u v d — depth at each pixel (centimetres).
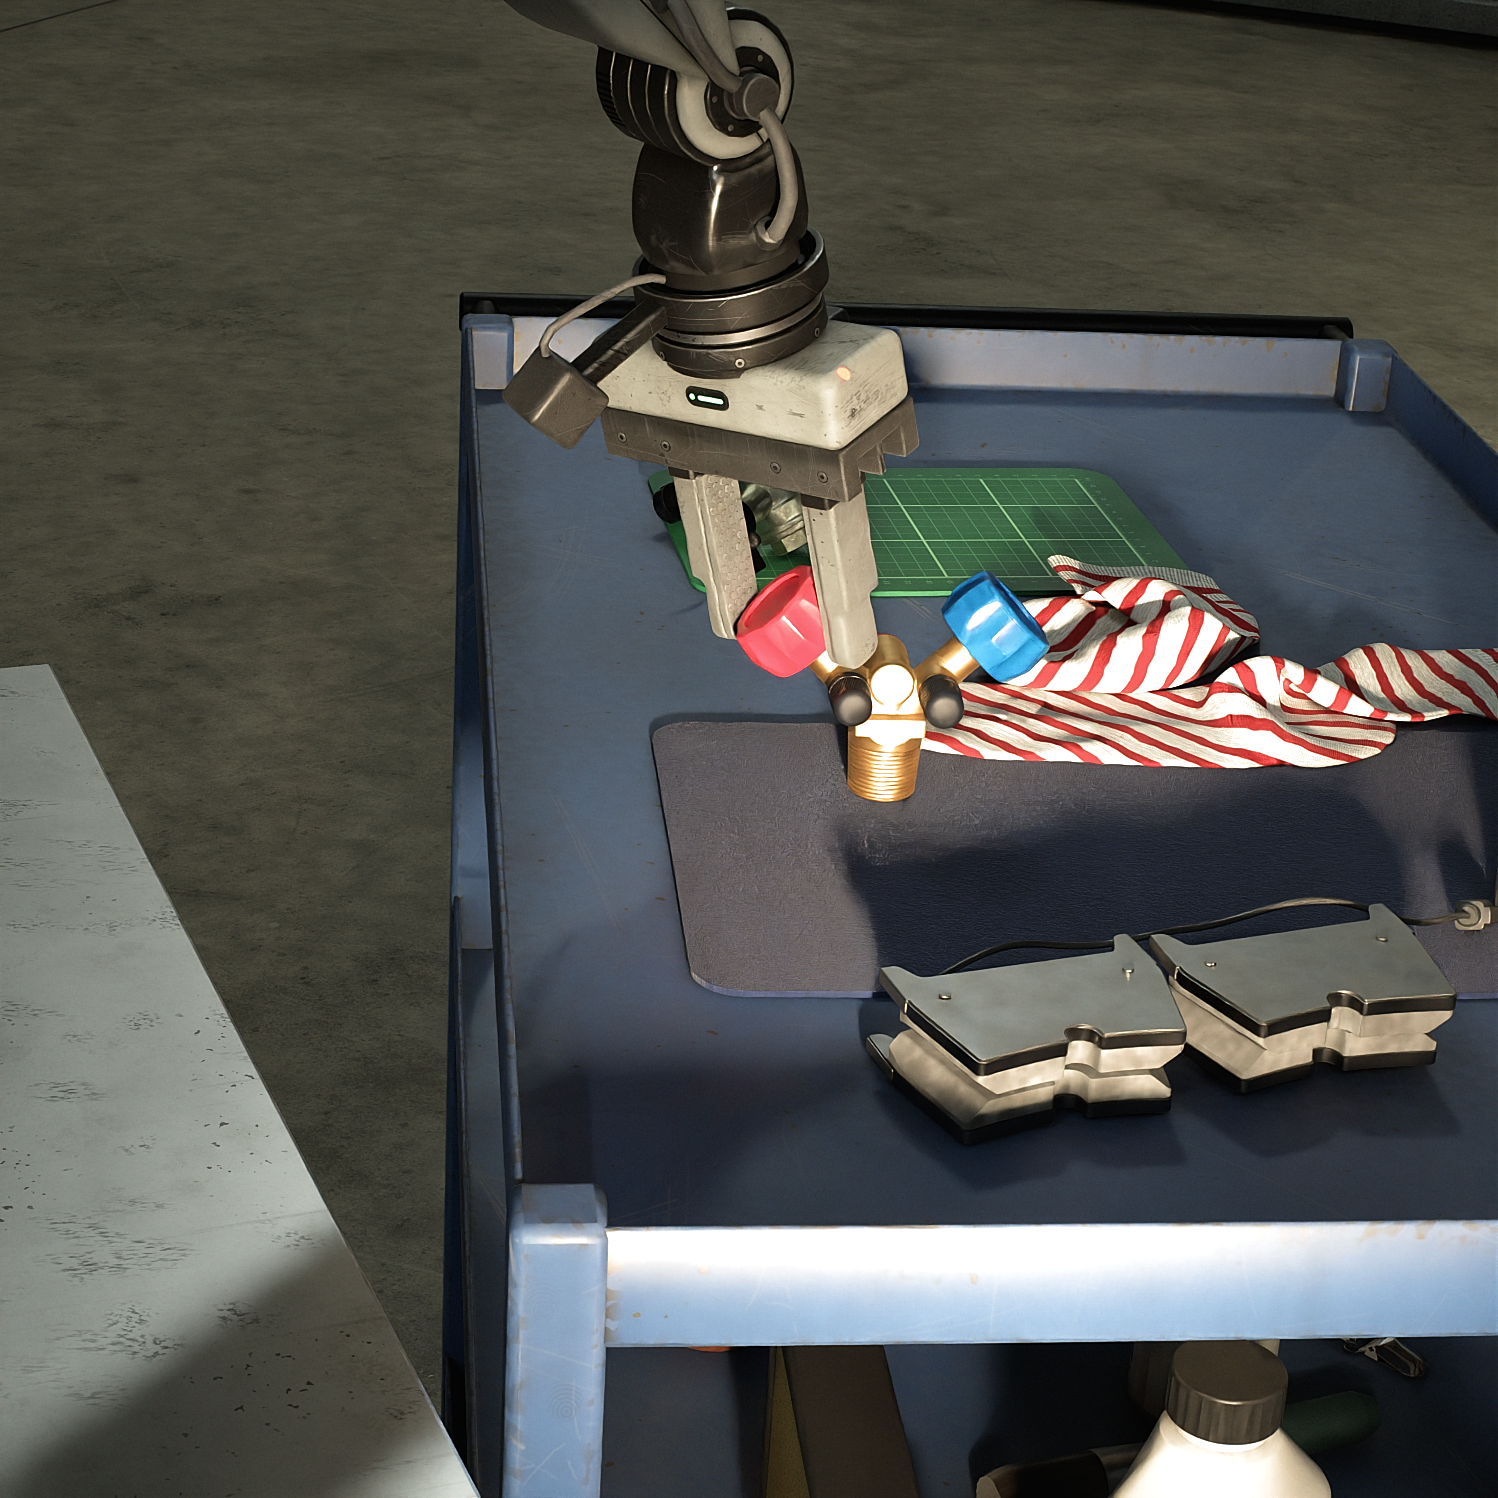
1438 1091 101.0
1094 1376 143.9
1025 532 149.2
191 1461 76.6
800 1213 92.1
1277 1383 105.1
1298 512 155.2
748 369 108.5
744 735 124.4
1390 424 170.2
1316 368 173.4
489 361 166.1
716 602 117.7
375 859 309.2
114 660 353.1
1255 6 792.5
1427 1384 144.7
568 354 168.7
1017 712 127.8
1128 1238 86.2
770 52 103.9
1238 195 604.0
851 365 107.5
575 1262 84.4
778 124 103.4
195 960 101.1
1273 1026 98.3
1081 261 548.3
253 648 358.8
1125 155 631.7
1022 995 99.1
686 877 112.1
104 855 107.8
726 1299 85.7
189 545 389.3
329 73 663.2
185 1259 84.9
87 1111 91.9
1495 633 140.8
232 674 351.3
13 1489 75.2
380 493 411.6
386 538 395.7
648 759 122.3
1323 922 111.6
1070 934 109.6
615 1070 99.3
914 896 111.7
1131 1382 141.6
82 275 503.4
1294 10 789.1
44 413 435.5
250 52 679.8
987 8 783.5
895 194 587.7
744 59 103.0
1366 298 536.2
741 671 131.4
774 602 116.9
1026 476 157.1
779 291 106.8
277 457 423.1
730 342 107.7
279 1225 86.8
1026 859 115.1
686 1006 103.6
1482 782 124.2
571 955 106.5
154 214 542.8
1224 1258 86.8
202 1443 77.3
